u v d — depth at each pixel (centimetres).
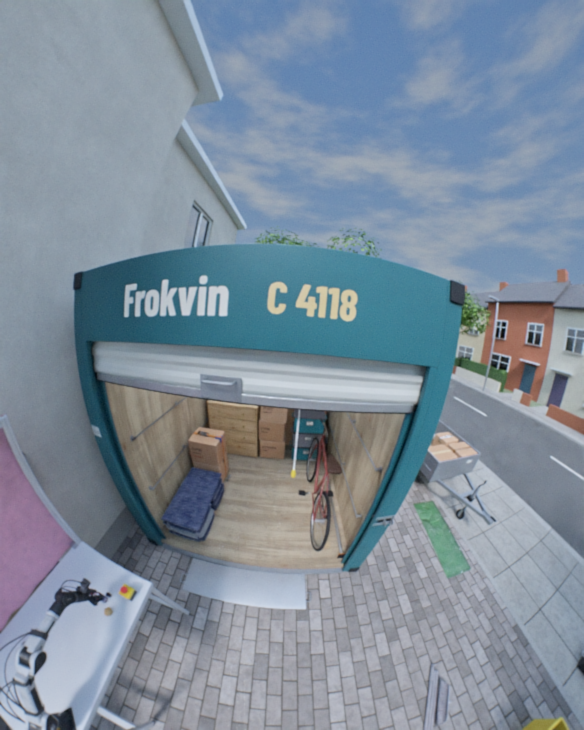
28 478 27.4
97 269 60.0
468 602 60.7
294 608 87.9
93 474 93.6
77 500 69.1
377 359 75.8
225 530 160.3
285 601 93.8
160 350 78.9
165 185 189.6
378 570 123.2
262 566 126.4
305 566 131.0
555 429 341.4
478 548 113.7
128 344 77.6
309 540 162.8
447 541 138.4
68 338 77.6
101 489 98.2
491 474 233.6
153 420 153.6
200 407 265.9
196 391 82.7
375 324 72.5
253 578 112.3
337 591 104.9
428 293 69.5
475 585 73.8
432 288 69.0
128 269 62.3
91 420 80.6
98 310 65.5
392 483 93.5
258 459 295.3
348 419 231.1
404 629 58.2
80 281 59.4
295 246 64.8
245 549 142.4
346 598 97.1
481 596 60.0
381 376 83.7
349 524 164.9
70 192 40.0
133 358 78.7
